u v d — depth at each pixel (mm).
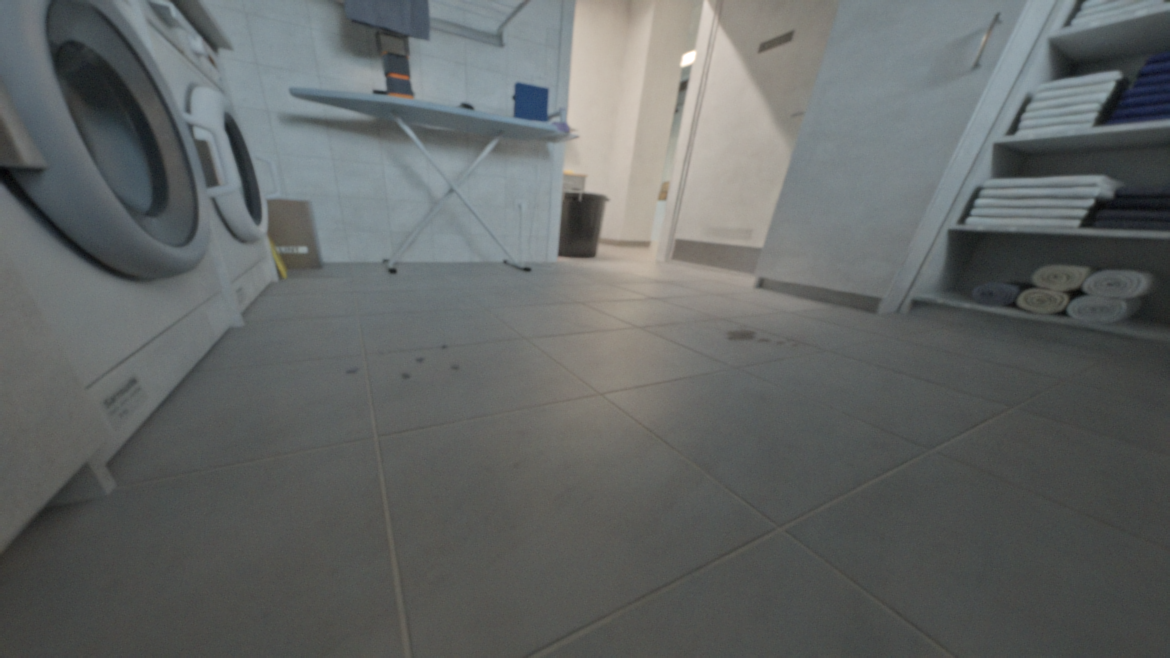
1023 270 1440
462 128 1814
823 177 1530
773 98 2023
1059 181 1136
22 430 270
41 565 302
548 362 781
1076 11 1119
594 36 3652
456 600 294
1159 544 394
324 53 1581
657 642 273
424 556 329
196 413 523
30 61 315
